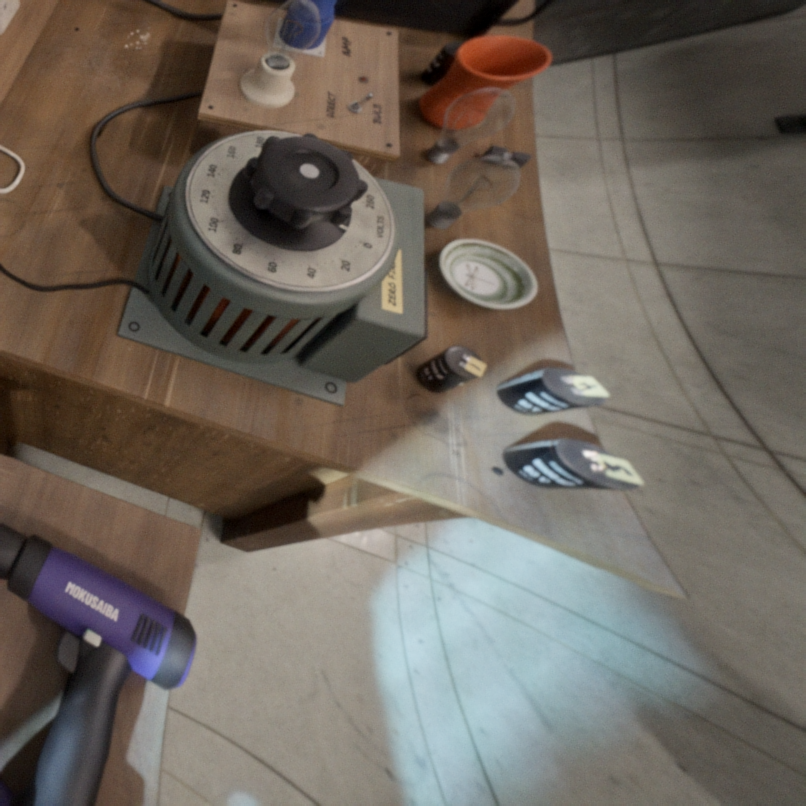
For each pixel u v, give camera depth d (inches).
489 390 23.39
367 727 43.83
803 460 55.24
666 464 54.23
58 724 17.18
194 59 34.74
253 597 47.66
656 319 61.36
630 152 73.03
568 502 21.33
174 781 42.00
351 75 29.26
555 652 46.98
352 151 26.93
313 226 20.00
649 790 44.68
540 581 48.98
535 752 44.47
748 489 53.78
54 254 27.25
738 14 80.91
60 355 24.42
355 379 22.97
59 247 27.47
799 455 55.41
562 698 45.88
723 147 72.57
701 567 50.70
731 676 47.85
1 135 31.56
